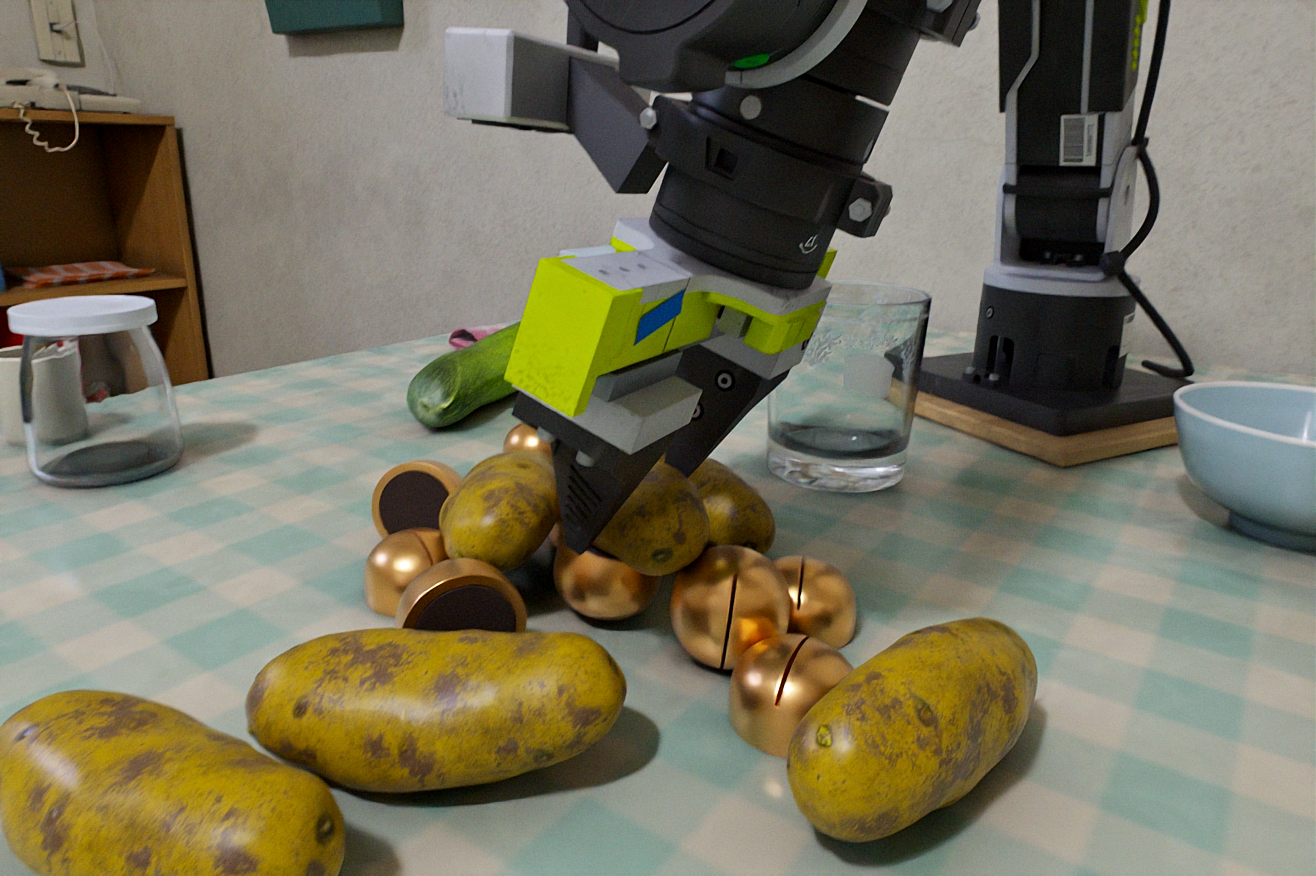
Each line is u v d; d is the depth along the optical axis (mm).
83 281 1636
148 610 324
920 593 349
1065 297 539
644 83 191
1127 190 533
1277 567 378
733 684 264
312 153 1463
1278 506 377
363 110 1364
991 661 228
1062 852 220
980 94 843
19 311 421
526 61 259
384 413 567
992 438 532
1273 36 706
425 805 231
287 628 314
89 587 339
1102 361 550
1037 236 553
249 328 1701
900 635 318
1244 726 271
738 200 249
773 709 250
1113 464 502
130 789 184
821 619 301
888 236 927
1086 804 236
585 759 250
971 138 856
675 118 255
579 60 281
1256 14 709
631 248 268
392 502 365
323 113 1422
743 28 185
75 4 1742
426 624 269
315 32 1362
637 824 226
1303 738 266
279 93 1478
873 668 218
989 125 844
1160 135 766
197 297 1746
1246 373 727
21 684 278
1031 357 556
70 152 1761
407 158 1331
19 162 1695
